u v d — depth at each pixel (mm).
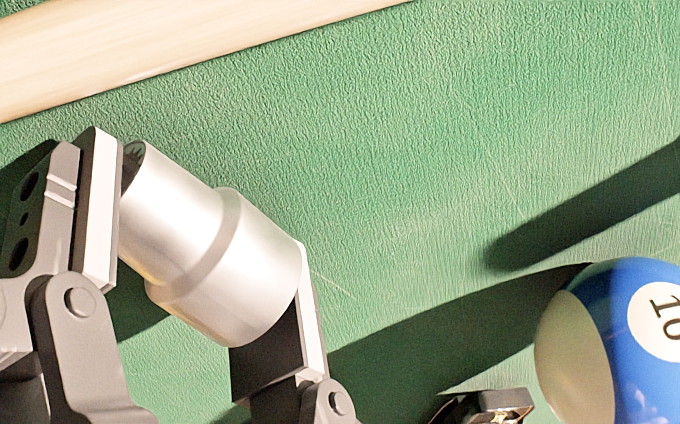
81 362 108
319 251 191
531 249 203
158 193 143
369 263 198
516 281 214
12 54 118
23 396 119
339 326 219
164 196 143
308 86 151
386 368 242
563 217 194
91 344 111
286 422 149
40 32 118
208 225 148
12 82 120
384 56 148
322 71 149
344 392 153
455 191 181
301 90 152
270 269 153
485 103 160
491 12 143
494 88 157
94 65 119
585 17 146
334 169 170
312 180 172
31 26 119
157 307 201
